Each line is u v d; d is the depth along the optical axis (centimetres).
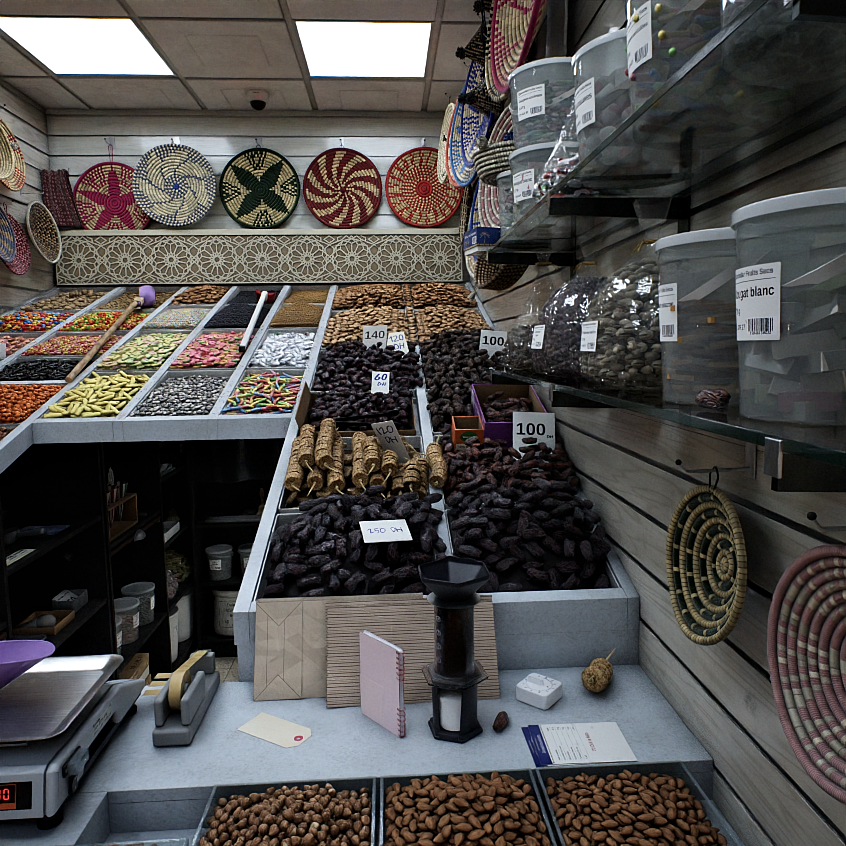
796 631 71.3
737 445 92.7
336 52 297.9
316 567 138.0
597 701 118.4
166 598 328.0
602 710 115.5
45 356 261.5
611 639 131.0
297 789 95.4
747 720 91.6
